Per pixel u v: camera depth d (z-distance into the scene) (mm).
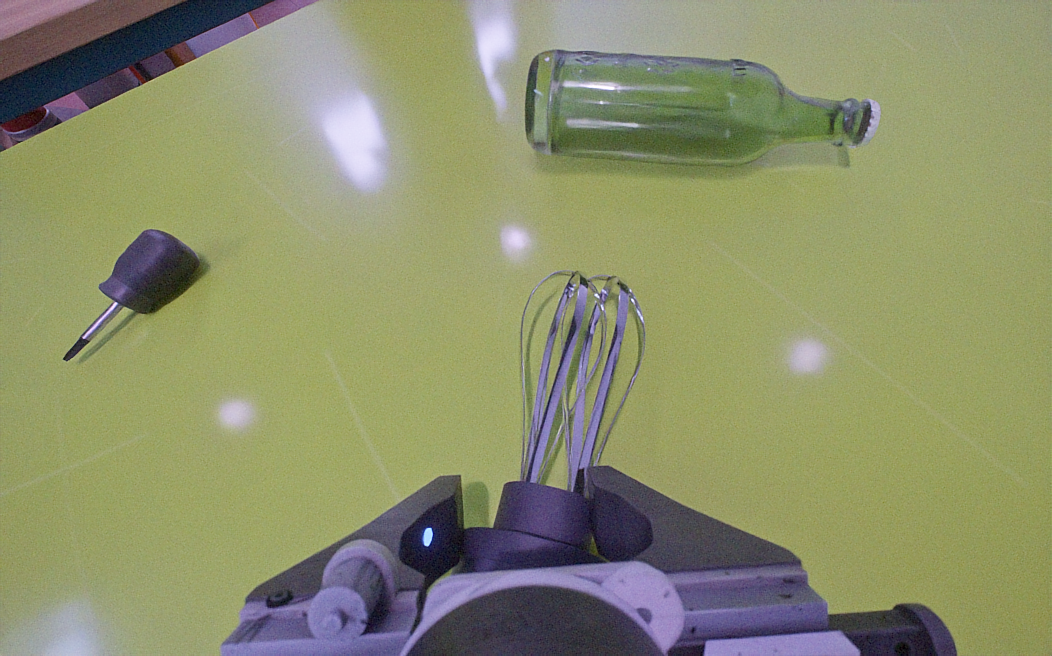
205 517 242
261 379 281
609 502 168
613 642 76
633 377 241
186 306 314
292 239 337
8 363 304
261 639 103
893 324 262
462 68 425
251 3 565
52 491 257
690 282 288
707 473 231
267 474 251
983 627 191
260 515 240
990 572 200
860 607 198
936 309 264
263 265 327
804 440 235
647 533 147
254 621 110
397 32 466
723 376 255
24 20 446
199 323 306
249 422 267
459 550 178
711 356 262
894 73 368
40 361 302
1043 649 186
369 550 111
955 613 194
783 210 309
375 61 444
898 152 326
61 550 241
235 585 225
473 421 255
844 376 249
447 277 307
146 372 291
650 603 93
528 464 218
